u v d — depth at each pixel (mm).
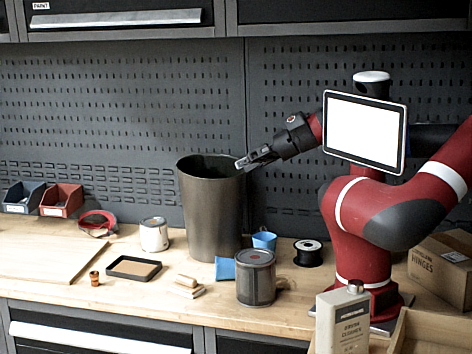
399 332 1460
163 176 2270
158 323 1852
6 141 2464
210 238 2003
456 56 1799
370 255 1622
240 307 1791
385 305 1667
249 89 2047
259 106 2055
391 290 1667
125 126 2255
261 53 1993
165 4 1849
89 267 2089
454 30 1604
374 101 1497
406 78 1866
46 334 2001
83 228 2390
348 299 1462
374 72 1531
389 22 1651
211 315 1764
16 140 2445
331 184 1553
